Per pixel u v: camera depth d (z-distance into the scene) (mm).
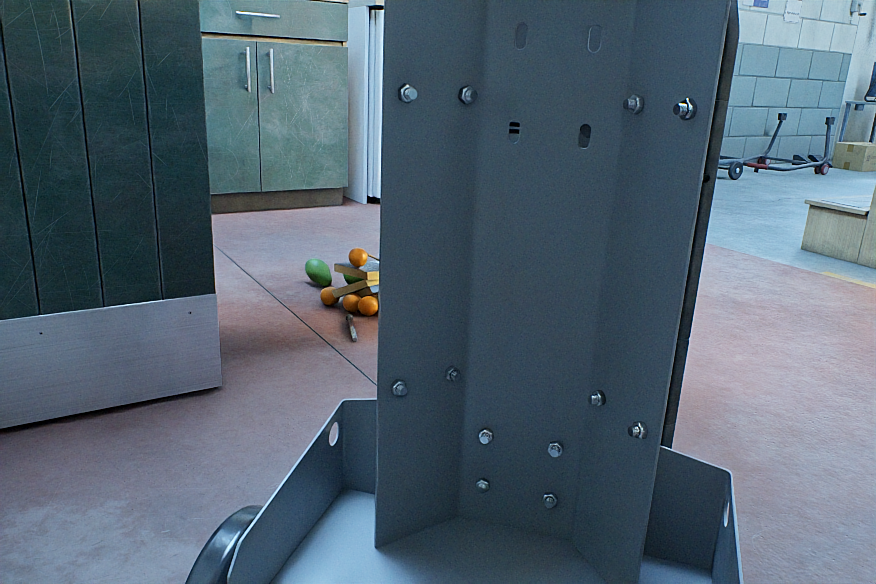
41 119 1056
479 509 780
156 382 1264
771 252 2662
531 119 644
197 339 1282
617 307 647
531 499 757
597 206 649
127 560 878
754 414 1346
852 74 5922
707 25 516
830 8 5505
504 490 764
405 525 747
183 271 1235
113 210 1146
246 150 2824
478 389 738
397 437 706
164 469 1076
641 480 631
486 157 666
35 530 925
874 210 2469
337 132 3010
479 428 751
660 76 569
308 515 745
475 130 656
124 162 1135
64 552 887
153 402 1282
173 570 865
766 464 1171
